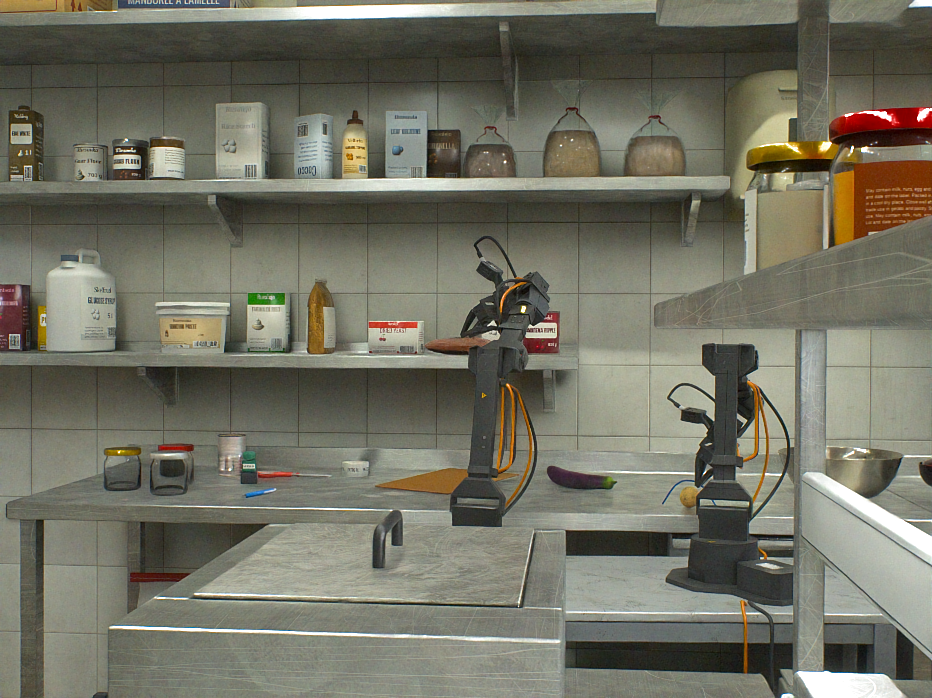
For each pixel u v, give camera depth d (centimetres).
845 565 108.1
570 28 292.6
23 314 326.7
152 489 283.5
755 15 128.3
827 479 122.6
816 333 128.8
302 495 274.5
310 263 330.0
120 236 335.2
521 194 303.5
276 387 331.4
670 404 321.0
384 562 105.6
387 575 102.3
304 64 329.4
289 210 330.4
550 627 86.3
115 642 86.0
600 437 323.0
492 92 324.5
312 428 330.6
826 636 191.8
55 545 338.2
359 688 84.3
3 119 338.0
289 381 331.0
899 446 315.4
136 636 85.9
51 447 337.9
